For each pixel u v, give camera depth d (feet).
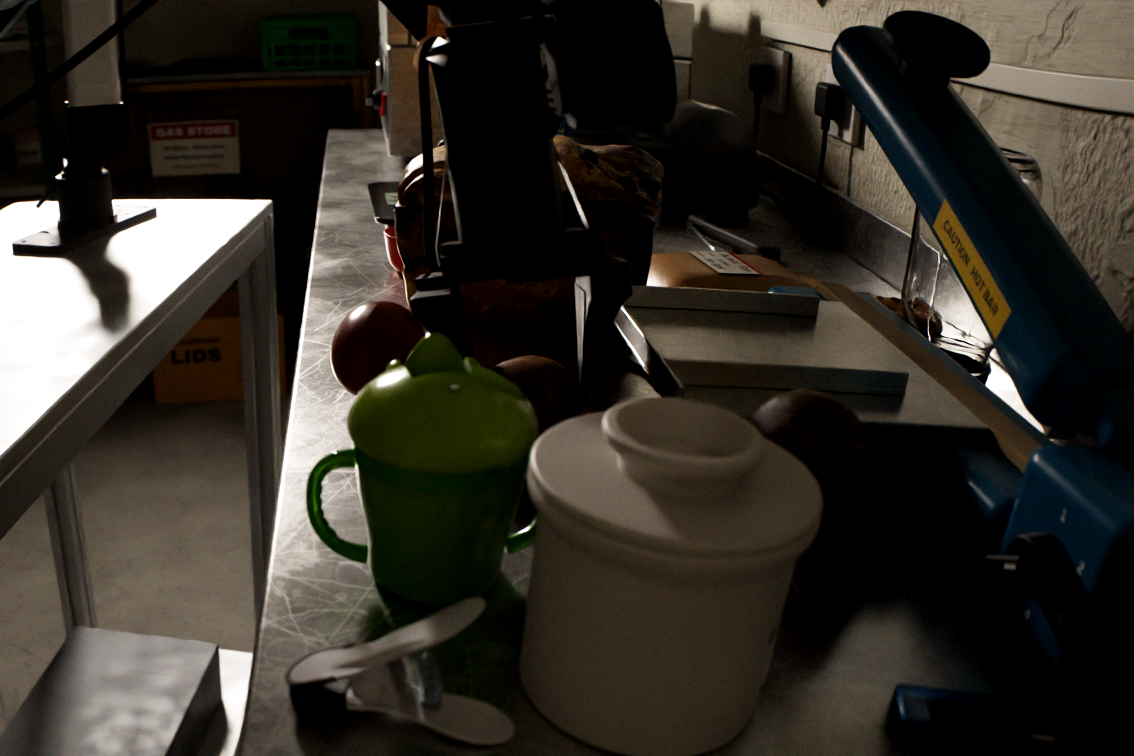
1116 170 1.808
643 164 2.248
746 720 1.201
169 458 8.415
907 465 1.613
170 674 4.631
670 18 3.893
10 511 2.191
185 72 9.335
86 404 2.527
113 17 3.359
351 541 1.666
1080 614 1.105
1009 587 1.214
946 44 1.522
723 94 4.399
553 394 1.779
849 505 1.352
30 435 2.232
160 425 8.992
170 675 4.624
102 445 8.706
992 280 1.353
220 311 9.819
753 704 1.198
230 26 9.996
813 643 1.348
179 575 6.879
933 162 1.519
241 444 8.568
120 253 3.476
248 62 10.054
